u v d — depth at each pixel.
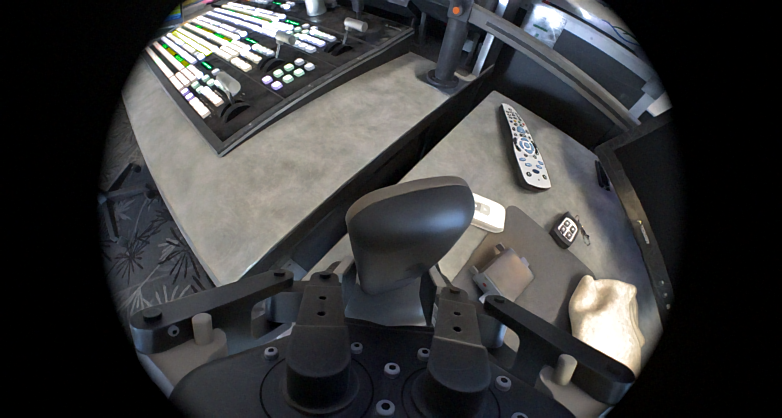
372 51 0.413
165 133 0.311
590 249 0.283
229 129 0.300
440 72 0.418
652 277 0.214
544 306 0.235
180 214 0.245
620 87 0.399
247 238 0.242
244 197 0.268
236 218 0.253
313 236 0.346
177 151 0.294
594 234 0.297
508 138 0.351
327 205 0.288
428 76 0.434
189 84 0.354
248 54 0.392
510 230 0.282
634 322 0.225
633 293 0.233
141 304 0.744
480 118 0.399
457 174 0.323
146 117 0.329
